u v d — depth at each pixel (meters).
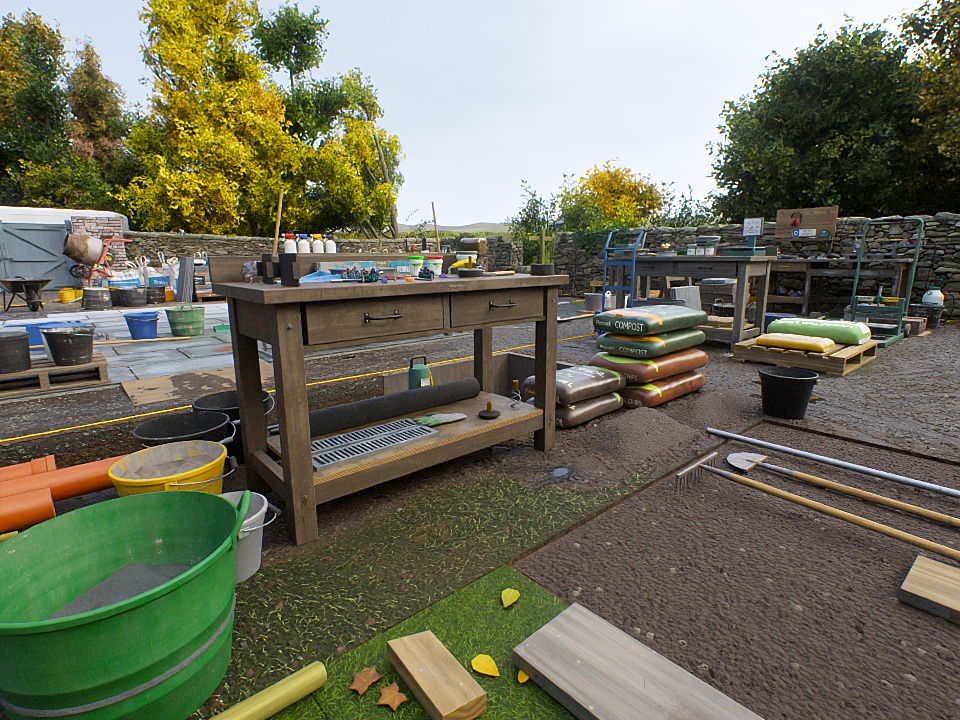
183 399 3.166
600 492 1.892
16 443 2.445
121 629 0.835
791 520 1.719
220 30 19.742
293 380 1.468
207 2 19.010
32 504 1.565
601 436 2.336
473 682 0.994
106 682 0.845
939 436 2.439
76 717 0.848
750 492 1.918
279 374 1.457
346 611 1.268
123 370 3.879
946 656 1.135
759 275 4.709
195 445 1.710
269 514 1.749
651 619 1.256
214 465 1.532
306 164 19.283
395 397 2.147
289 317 1.434
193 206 17.255
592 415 2.650
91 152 27.131
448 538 1.587
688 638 1.189
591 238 10.731
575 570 1.450
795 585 1.382
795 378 2.621
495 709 0.995
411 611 1.267
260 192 18.757
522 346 4.921
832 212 7.234
